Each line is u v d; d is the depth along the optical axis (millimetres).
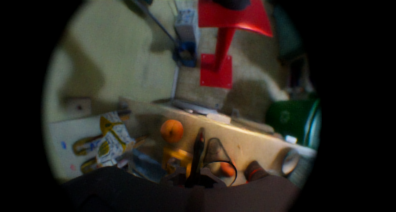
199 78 1122
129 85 486
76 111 176
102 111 332
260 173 158
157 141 353
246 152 232
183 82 1207
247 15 151
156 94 835
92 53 197
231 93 998
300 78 366
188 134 300
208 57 1024
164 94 996
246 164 234
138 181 52
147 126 363
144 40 467
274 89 730
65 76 115
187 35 803
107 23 192
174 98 1285
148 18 399
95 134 290
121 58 361
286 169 143
